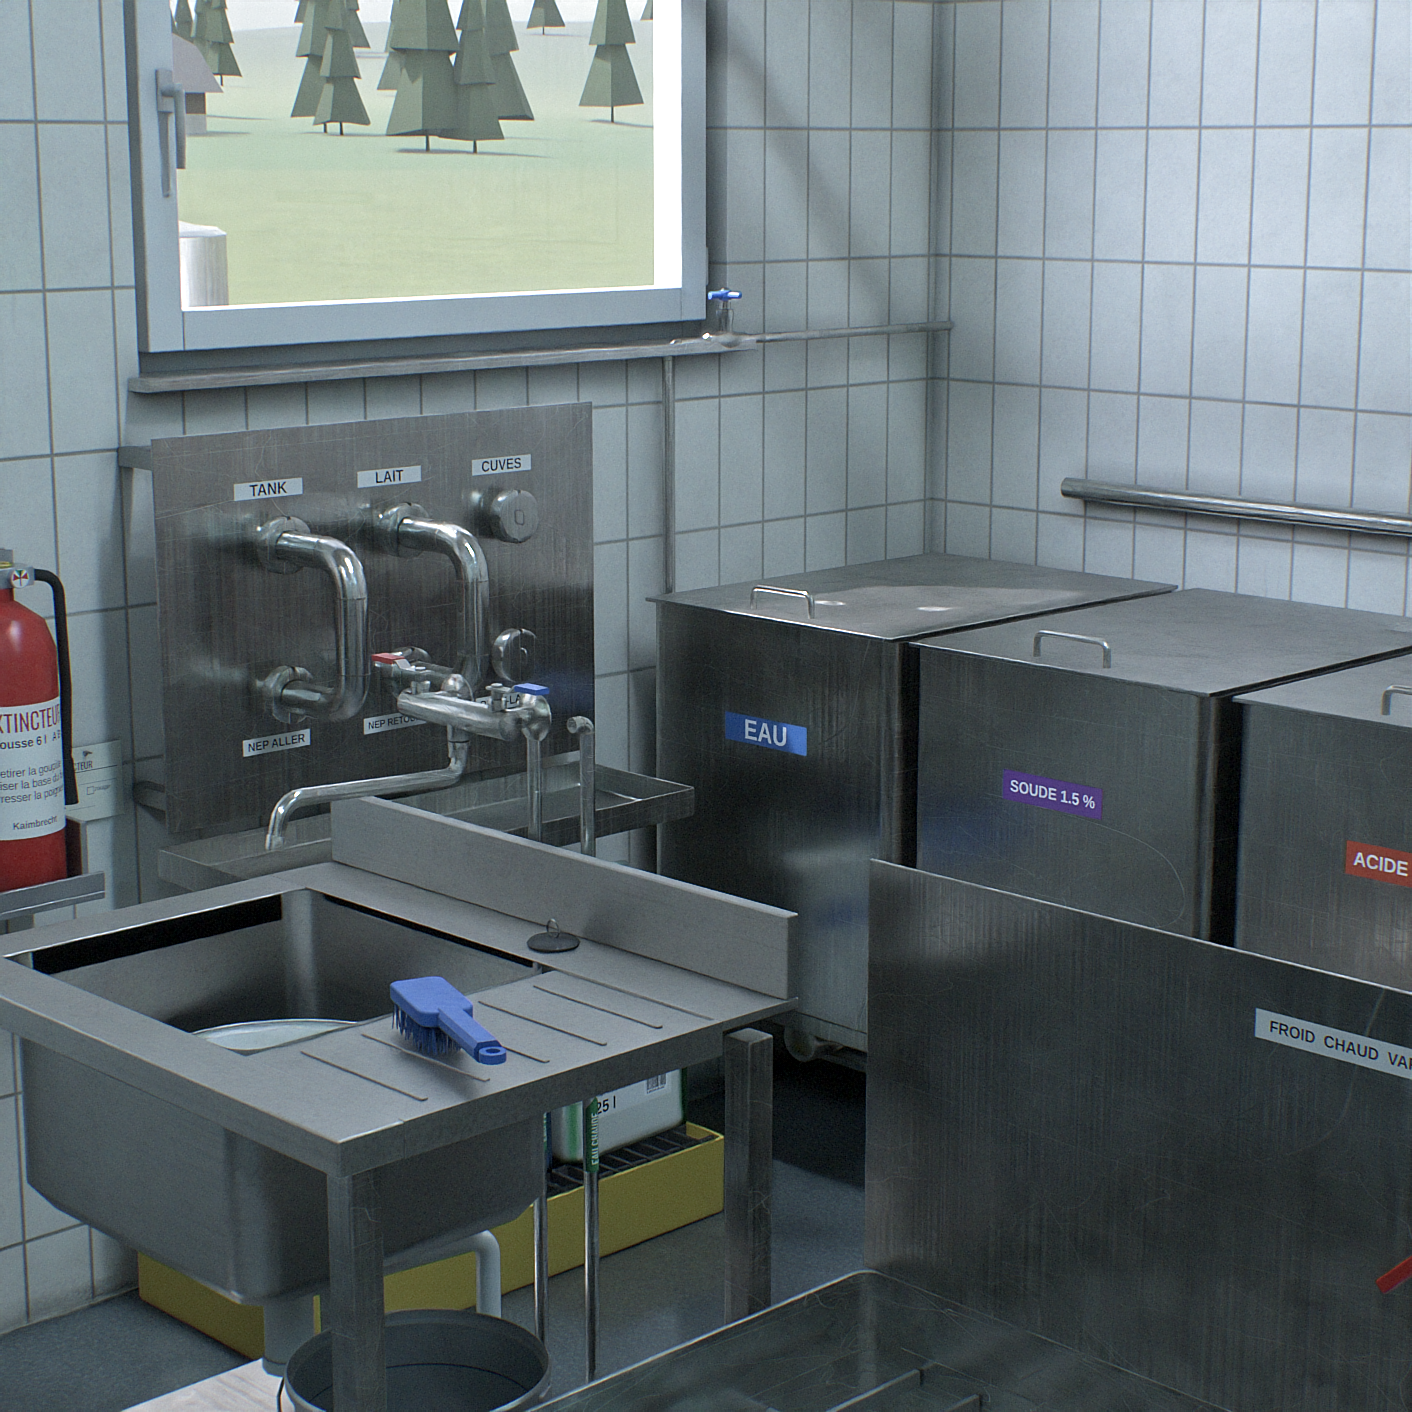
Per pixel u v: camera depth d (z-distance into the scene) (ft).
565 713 15.521
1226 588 16.590
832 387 17.377
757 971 10.046
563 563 15.342
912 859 15.035
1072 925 9.399
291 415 14.429
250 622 13.878
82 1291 14.298
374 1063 9.318
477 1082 9.126
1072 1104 9.515
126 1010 9.854
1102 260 16.916
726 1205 10.111
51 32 13.104
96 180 13.395
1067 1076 9.514
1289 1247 8.922
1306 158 15.755
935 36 17.582
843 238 17.247
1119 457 17.038
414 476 14.492
